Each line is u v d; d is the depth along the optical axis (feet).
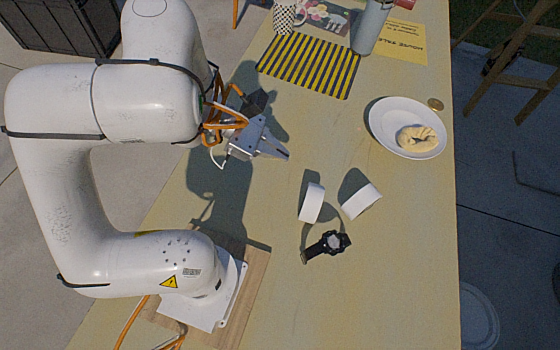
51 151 0.817
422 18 3.889
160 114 0.801
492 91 7.058
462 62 7.563
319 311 1.873
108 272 0.995
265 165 2.418
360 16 3.764
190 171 2.318
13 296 3.829
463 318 3.573
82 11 5.390
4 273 3.960
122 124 0.801
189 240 1.082
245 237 2.080
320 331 1.813
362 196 2.015
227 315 1.729
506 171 5.780
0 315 3.706
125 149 5.178
